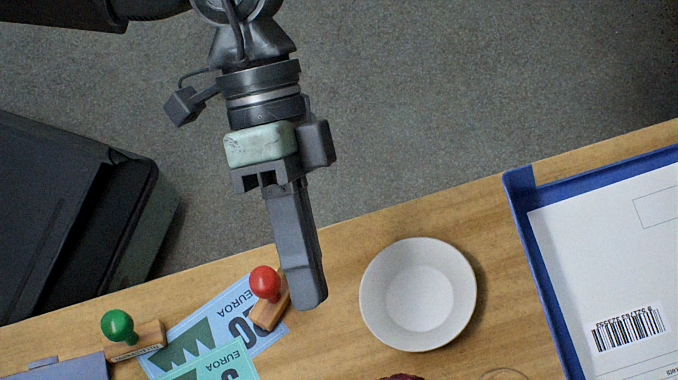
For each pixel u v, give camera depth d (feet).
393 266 4.539
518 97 7.935
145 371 4.608
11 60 8.592
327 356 4.521
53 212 7.178
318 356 4.527
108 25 4.051
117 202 7.302
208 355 4.585
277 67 3.873
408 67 8.116
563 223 4.511
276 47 3.864
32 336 4.721
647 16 7.967
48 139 7.346
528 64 7.993
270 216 3.955
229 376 4.549
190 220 8.025
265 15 3.936
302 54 8.262
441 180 7.845
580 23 8.024
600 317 4.387
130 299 4.706
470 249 4.561
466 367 4.431
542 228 4.517
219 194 8.049
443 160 7.884
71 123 8.371
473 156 7.861
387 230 4.632
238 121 3.911
